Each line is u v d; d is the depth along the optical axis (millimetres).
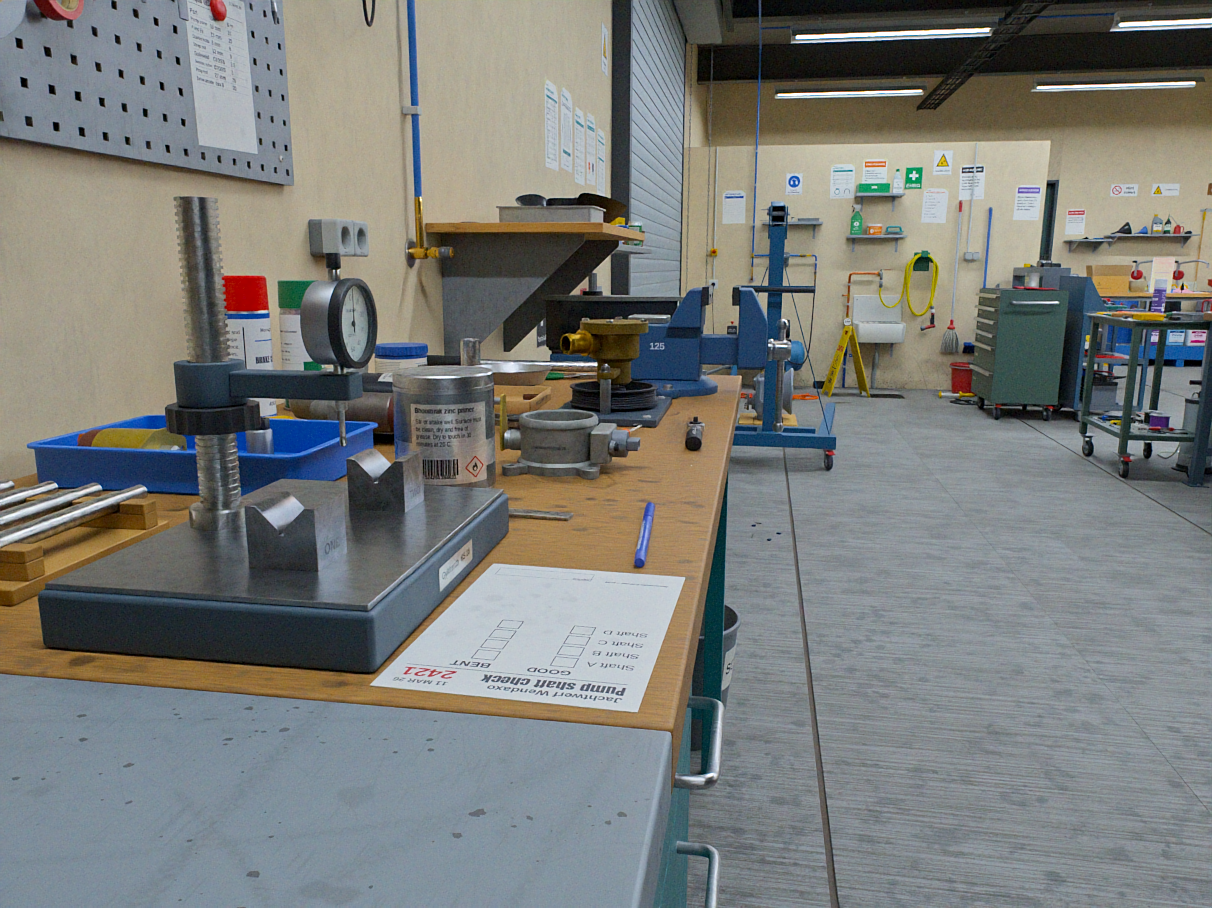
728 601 3102
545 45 3175
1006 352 6678
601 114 4284
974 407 7403
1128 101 10665
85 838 364
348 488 697
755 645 2744
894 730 2248
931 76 9423
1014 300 6600
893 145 8131
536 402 1427
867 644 2756
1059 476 4981
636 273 5078
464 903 328
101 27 1051
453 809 384
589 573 676
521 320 2763
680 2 6273
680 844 853
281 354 1412
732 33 9104
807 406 7414
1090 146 10822
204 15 1239
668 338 1606
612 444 988
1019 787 2007
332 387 617
